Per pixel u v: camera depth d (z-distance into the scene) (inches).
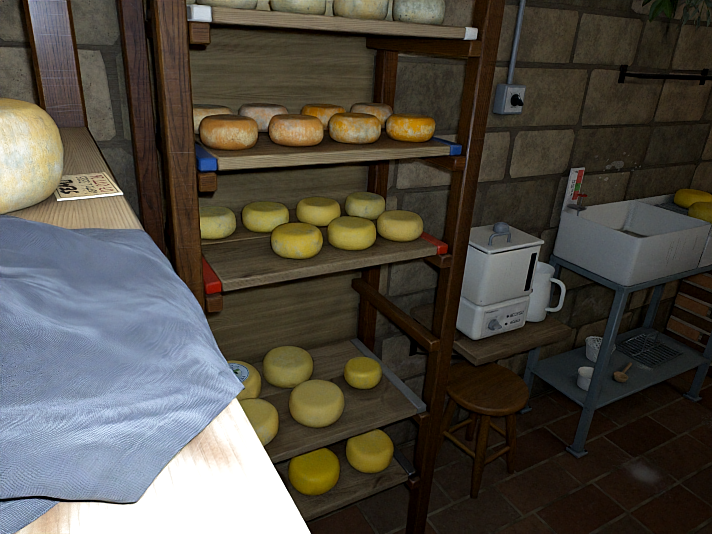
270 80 48.04
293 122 37.03
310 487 51.48
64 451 6.08
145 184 44.41
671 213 76.68
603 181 77.82
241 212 51.44
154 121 43.06
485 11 38.76
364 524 64.69
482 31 39.31
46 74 26.68
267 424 45.71
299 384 51.10
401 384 55.82
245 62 46.37
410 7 38.66
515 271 58.94
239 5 32.52
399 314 53.74
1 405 7.14
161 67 29.47
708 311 97.60
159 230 46.42
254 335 57.52
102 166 20.59
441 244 45.94
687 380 97.66
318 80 50.28
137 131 42.58
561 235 74.34
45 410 6.97
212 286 36.47
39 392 7.53
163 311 9.94
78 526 5.82
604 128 73.59
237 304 55.04
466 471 73.70
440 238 66.02
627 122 75.54
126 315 9.63
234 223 44.65
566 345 89.74
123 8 39.00
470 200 44.78
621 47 69.28
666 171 84.99
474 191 44.62
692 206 76.65
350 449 55.73
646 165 81.96
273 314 57.72
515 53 60.25
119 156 44.43
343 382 55.58
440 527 64.91
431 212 63.65
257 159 34.60
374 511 66.57
